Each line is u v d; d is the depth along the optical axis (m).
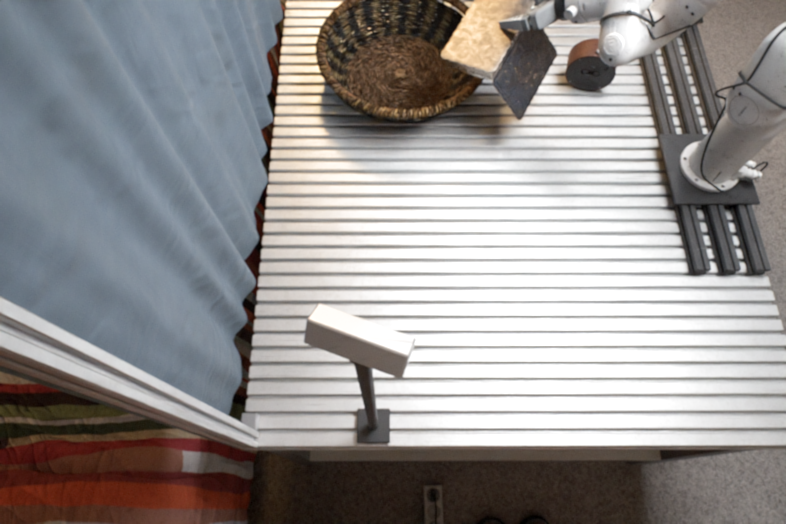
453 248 1.169
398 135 1.270
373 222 1.193
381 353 0.448
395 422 1.013
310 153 1.249
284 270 1.134
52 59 0.470
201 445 1.221
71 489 1.100
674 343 1.076
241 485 1.361
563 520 1.609
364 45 1.373
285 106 1.301
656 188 1.216
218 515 1.244
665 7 0.961
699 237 1.135
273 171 1.237
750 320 1.095
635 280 1.128
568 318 1.108
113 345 0.578
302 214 1.186
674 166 1.197
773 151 2.130
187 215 0.784
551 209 1.208
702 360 1.063
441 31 1.369
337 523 1.603
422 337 1.078
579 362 1.067
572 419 1.017
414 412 1.033
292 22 1.408
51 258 0.459
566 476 1.657
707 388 1.041
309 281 1.124
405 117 1.176
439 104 1.183
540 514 1.615
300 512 1.614
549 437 1.004
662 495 1.637
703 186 1.165
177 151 0.772
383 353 0.448
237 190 1.033
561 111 1.299
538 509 1.621
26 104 0.442
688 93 1.284
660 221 1.197
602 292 1.118
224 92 0.920
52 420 1.203
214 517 1.230
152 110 0.688
